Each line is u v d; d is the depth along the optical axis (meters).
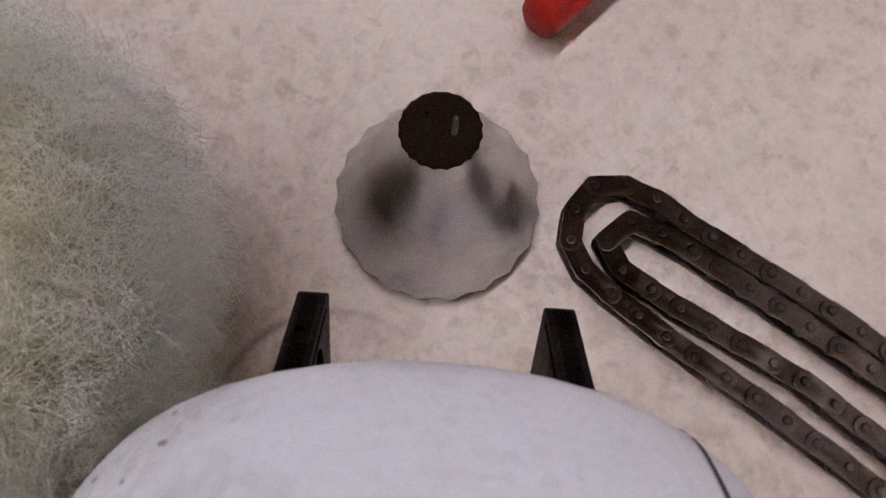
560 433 0.053
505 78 0.175
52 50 0.103
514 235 0.151
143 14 0.178
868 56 0.178
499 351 0.156
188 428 0.056
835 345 0.151
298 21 0.178
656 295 0.154
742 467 0.150
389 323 0.157
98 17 0.178
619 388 0.154
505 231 0.147
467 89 0.174
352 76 0.174
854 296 0.161
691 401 0.154
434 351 0.156
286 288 0.159
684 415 0.153
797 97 0.174
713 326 0.151
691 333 0.156
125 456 0.058
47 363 0.089
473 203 0.135
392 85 0.174
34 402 0.080
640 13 0.180
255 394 0.058
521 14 0.180
